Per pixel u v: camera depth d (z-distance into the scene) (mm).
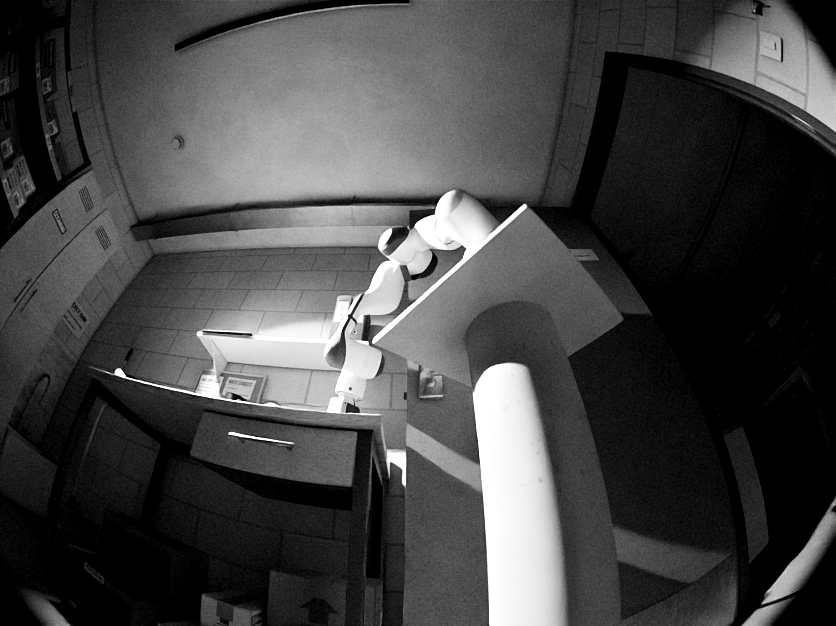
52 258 832
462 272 415
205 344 1351
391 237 946
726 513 336
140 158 1571
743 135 1209
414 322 488
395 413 1299
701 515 375
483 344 434
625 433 618
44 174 717
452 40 1230
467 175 1835
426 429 719
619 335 850
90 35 623
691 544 331
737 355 2782
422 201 1980
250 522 886
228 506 917
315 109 1524
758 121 1024
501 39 1198
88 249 1121
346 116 1567
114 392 727
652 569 334
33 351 685
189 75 1227
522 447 300
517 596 187
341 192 1932
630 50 722
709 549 290
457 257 1221
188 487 937
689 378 717
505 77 1365
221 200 1922
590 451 283
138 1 655
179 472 977
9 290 519
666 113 1368
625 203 1963
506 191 1900
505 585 207
